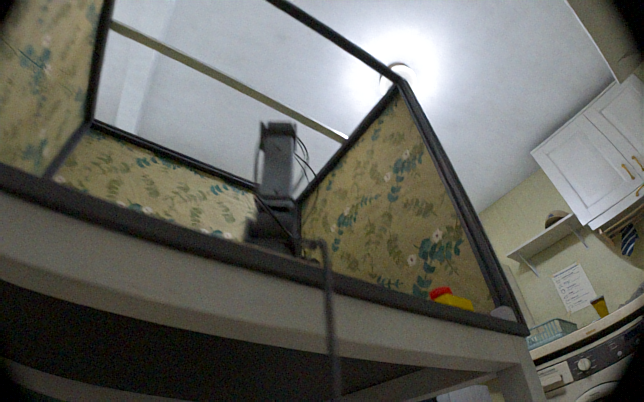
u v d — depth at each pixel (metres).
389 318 0.342
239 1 1.389
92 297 0.217
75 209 0.217
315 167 2.154
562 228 1.844
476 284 0.607
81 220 0.224
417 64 1.646
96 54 0.952
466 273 0.637
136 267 0.227
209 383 0.607
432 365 0.386
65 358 0.504
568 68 1.652
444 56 1.614
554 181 1.814
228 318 0.246
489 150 2.098
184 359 0.482
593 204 1.568
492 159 2.159
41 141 0.825
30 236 0.195
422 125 0.889
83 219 0.224
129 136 1.202
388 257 0.862
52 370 0.588
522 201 2.283
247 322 0.253
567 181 1.743
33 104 0.696
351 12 1.446
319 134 1.955
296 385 0.631
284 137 0.623
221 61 1.595
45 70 0.688
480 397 1.462
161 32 1.377
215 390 0.659
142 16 1.297
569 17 1.436
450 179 0.727
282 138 0.621
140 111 1.695
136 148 1.224
